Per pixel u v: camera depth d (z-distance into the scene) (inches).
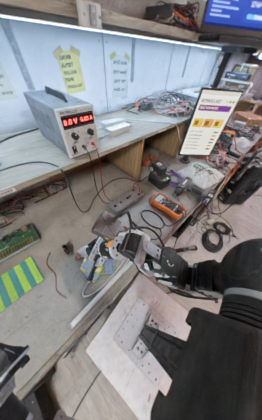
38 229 25.00
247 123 67.70
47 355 15.20
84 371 34.88
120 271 20.93
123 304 29.18
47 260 21.64
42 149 20.57
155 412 6.23
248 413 3.29
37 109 18.12
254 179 62.81
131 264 21.78
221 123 32.16
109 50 26.08
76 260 21.94
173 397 5.74
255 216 72.86
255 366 3.78
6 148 20.09
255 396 3.42
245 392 3.54
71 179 34.51
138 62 31.41
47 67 21.54
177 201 31.98
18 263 21.08
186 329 27.24
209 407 4.09
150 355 24.34
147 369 23.26
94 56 24.97
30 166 17.72
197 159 45.09
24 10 11.81
